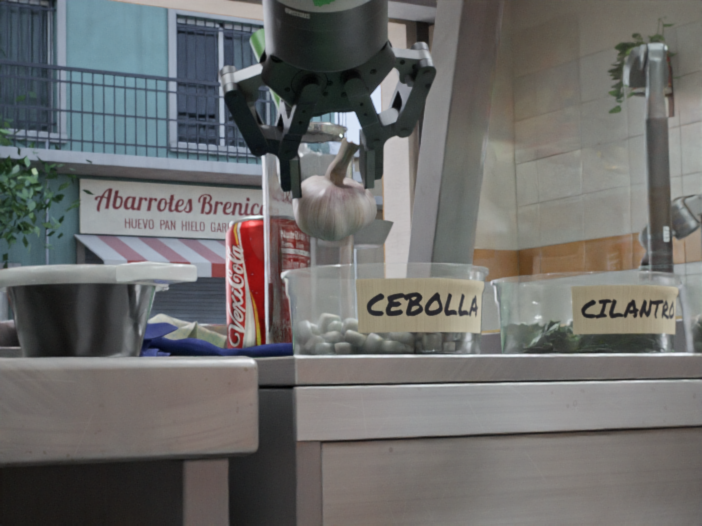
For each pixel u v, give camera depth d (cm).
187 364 55.9
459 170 126.0
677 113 586.2
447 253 126.9
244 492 62.4
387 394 60.6
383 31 85.4
